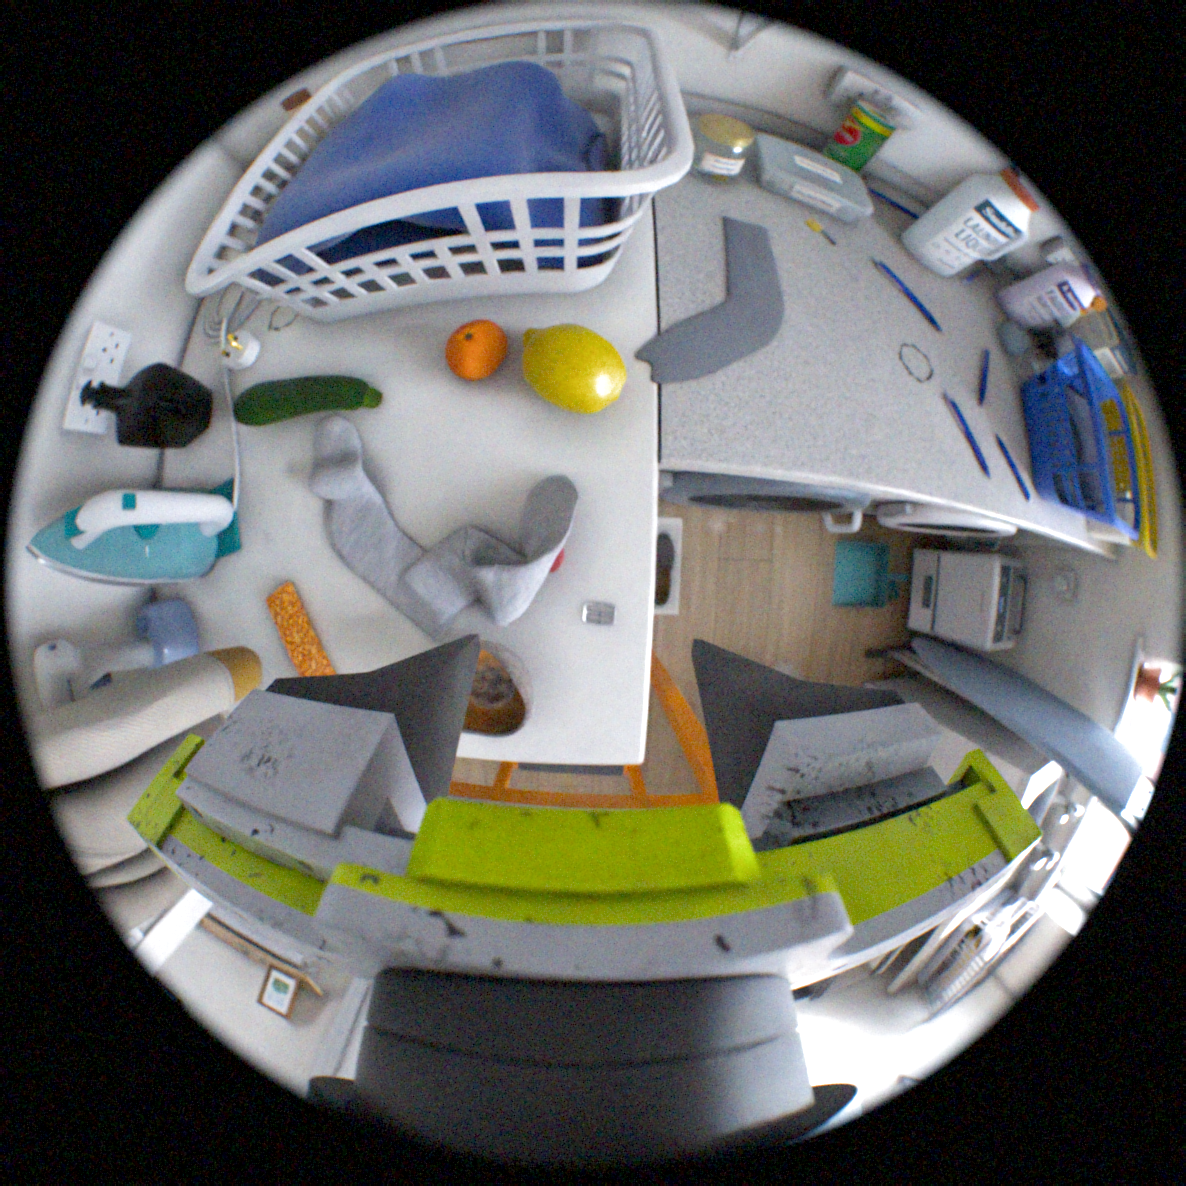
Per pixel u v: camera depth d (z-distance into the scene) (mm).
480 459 360
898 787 58
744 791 77
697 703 1333
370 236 232
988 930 420
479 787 410
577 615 378
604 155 287
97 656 185
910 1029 364
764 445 367
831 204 306
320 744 55
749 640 1317
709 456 367
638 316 349
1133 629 342
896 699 73
